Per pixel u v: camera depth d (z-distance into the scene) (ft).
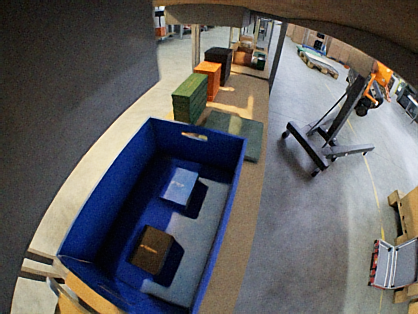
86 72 0.299
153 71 0.581
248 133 2.704
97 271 1.180
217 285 1.434
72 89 0.279
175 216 1.892
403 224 1.750
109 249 1.556
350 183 3.078
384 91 9.333
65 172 0.323
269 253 2.255
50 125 0.250
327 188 3.008
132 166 1.917
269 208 2.764
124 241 1.644
